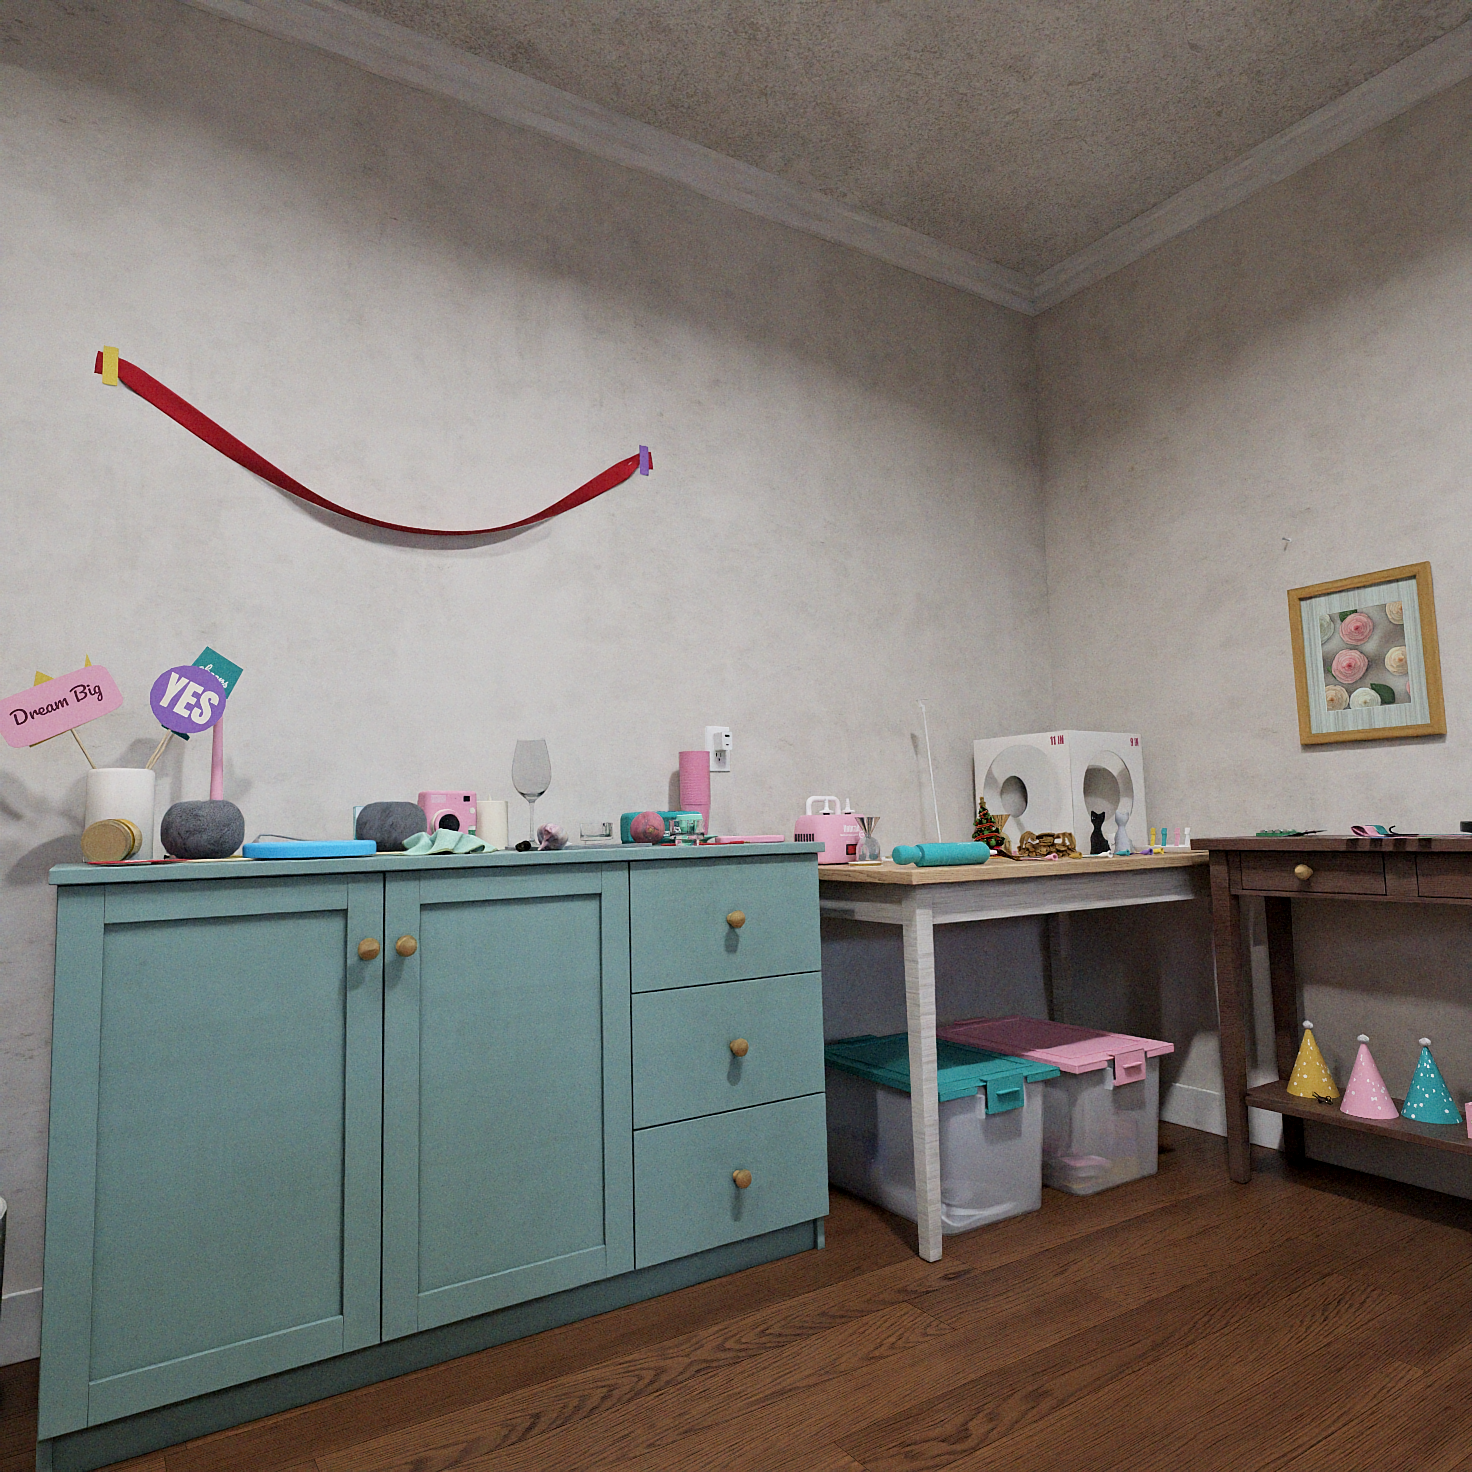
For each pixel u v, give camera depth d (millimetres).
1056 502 3252
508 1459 1386
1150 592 2953
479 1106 1690
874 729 2821
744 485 2655
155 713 1738
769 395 2728
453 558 2213
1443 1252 1962
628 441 2478
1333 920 2495
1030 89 2428
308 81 2136
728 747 2496
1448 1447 1362
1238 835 2707
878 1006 2739
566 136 2436
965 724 3015
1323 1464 1333
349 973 1591
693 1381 1569
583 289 2448
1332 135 2532
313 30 2130
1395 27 2263
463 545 2227
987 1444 1393
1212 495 2799
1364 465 2466
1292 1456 1351
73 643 1818
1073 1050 2410
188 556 1931
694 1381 1569
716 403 2631
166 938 1468
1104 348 3114
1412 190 2394
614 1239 1789
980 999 2946
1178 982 2841
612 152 2503
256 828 1952
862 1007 2709
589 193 2482
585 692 2354
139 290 1928
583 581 2377
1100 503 3109
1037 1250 2016
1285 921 2520
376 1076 1599
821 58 2314
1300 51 2328
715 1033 1937
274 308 2058
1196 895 2550
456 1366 1630
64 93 1890
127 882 1458
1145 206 2905
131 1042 1433
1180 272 2903
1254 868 2352
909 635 2925
